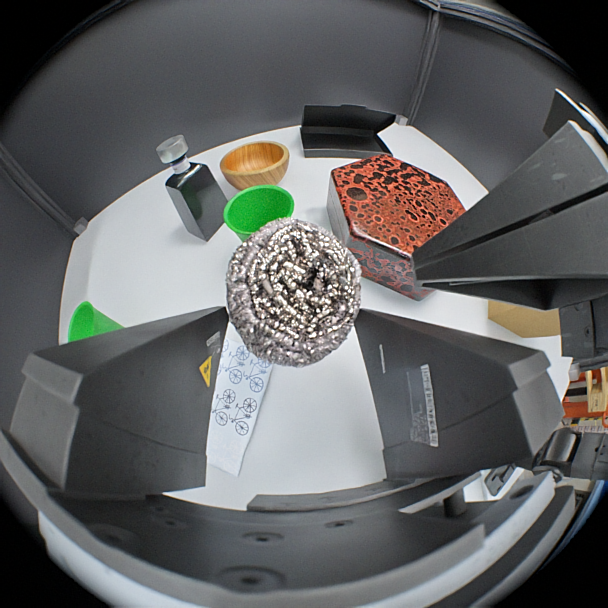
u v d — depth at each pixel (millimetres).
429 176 268
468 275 54
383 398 74
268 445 220
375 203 236
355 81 356
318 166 392
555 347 235
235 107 356
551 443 87
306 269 93
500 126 227
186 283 297
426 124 464
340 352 261
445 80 263
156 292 293
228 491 192
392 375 69
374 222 225
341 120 385
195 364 63
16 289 134
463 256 55
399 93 405
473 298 283
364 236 218
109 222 370
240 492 193
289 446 219
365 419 230
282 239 87
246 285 85
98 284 304
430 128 462
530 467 103
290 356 86
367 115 335
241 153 345
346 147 425
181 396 50
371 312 94
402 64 285
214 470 203
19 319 138
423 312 277
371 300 284
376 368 83
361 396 240
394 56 258
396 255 214
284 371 253
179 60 165
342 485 197
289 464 210
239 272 91
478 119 277
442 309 278
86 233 369
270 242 86
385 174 261
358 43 223
